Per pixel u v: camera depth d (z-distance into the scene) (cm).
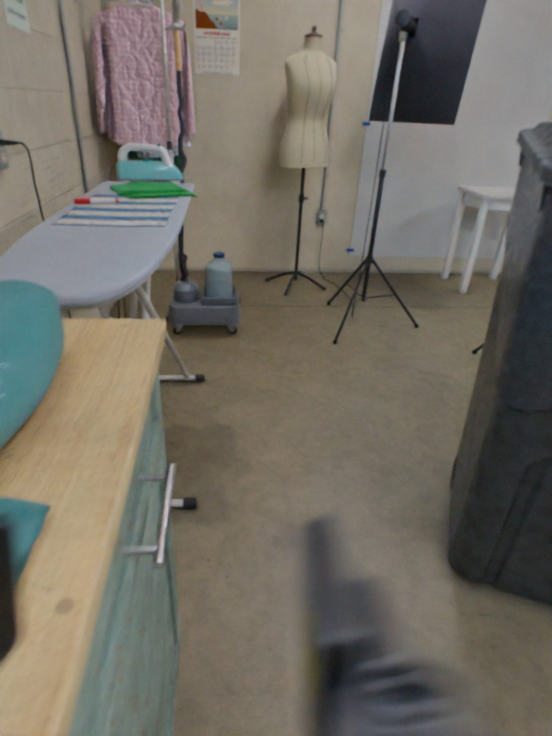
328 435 196.5
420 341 280.3
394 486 171.1
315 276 381.9
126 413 50.9
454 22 228.0
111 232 120.8
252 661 115.5
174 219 136.8
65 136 218.7
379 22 309.0
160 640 82.6
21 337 50.4
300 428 200.1
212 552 143.2
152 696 73.2
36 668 27.9
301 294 343.9
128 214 140.2
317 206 365.1
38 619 30.5
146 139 271.3
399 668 6.1
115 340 66.3
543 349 88.6
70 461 43.9
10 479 41.5
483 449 113.9
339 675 6.3
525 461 105.7
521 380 94.9
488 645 120.9
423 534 152.1
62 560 34.4
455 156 353.5
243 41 308.9
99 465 43.5
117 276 90.7
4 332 49.7
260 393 223.4
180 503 157.0
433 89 237.9
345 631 6.4
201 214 362.0
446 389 232.5
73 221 129.5
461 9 227.6
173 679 98.5
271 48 311.9
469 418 146.5
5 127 158.1
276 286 357.3
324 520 9.7
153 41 248.9
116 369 59.2
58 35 210.2
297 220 369.4
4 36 157.9
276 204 362.2
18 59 168.6
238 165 346.4
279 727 103.4
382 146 346.4
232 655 116.6
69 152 224.3
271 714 105.5
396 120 267.9
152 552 48.3
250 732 102.4
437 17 225.5
